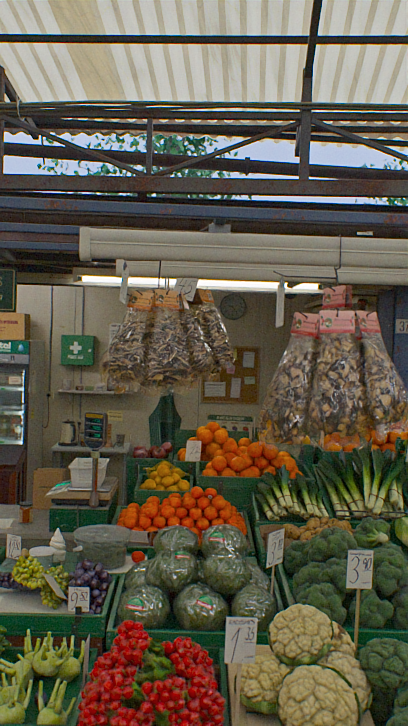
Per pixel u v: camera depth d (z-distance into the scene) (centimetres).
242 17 260.8
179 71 297.8
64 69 298.6
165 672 188.1
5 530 362.1
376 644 200.1
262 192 285.9
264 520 353.6
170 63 290.2
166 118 289.4
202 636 236.2
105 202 188.6
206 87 305.9
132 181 289.4
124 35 272.7
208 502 347.5
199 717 190.4
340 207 331.4
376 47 276.2
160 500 373.6
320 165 348.2
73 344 675.3
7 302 375.9
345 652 212.0
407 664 194.9
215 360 298.9
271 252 201.8
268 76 297.3
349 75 294.7
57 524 361.8
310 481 376.3
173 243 201.3
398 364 442.2
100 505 370.6
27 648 239.6
